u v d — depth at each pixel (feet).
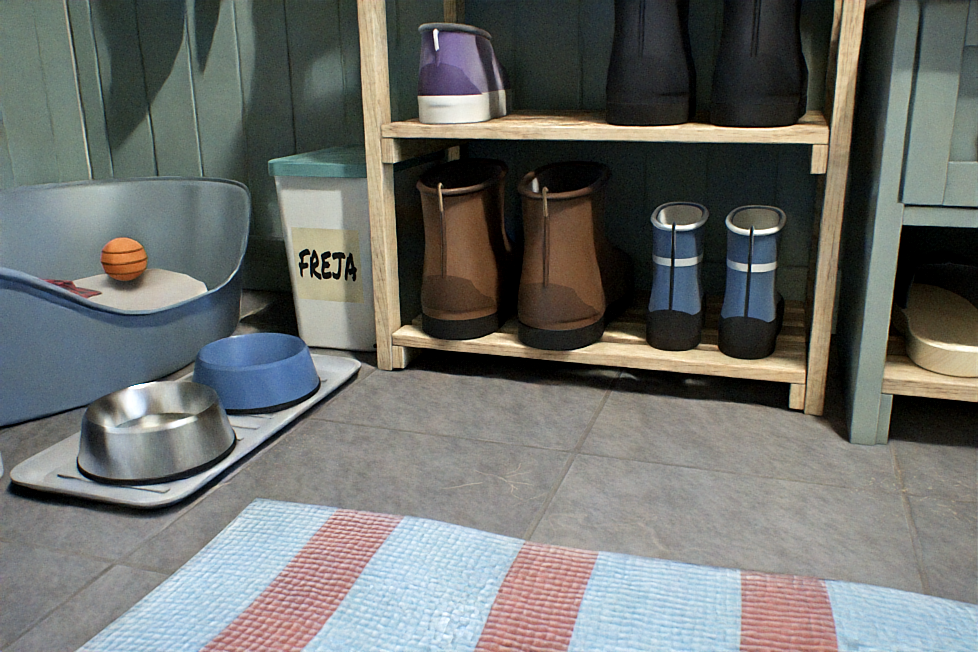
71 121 5.034
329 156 3.959
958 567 2.230
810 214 3.992
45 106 4.850
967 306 3.282
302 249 3.843
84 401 3.329
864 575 2.202
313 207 3.759
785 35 2.909
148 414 3.030
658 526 2.446
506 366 3.731
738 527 2.434
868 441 2.916
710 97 3.986
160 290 4.223
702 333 3.658
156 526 2.490
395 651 1.919
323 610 2.056
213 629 1.985
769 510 2.522
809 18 3.768
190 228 4.790
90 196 4.695
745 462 2.822
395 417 3.217
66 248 4.653
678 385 3.486
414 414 3.242
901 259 3.923
